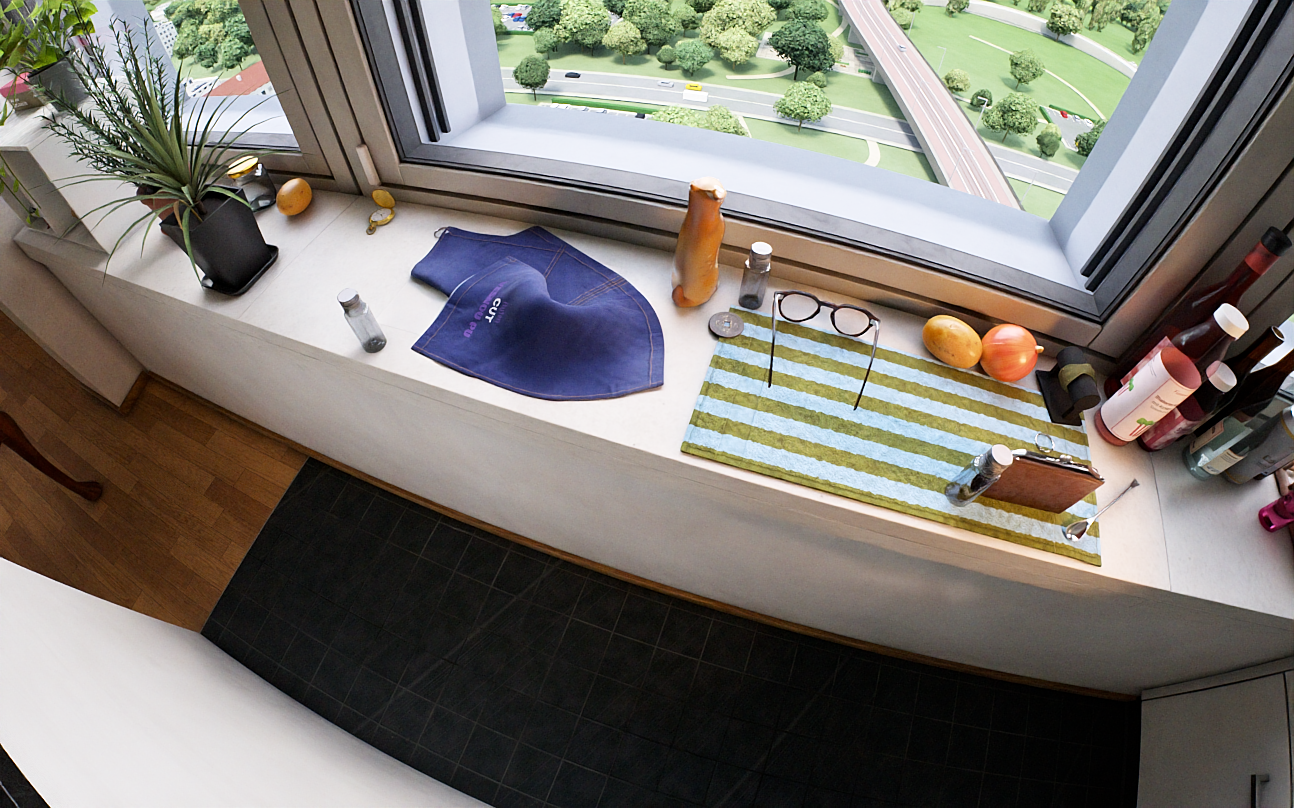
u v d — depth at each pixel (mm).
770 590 940
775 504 603
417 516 1261
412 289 752
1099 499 552
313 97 740
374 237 828
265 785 496
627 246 803
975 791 873
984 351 637
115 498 1239
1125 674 809
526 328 647
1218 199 414
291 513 1250
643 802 902
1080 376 579
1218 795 555
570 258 782
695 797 907
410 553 1204
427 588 1156
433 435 858
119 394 1387
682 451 597
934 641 926
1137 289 548
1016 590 637
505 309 680
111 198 811
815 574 803
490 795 900
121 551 1145
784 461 587
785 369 662
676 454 597
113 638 635
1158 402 510
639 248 800
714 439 604
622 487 759
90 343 1257
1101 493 557
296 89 738
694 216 626
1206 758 621
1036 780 869
